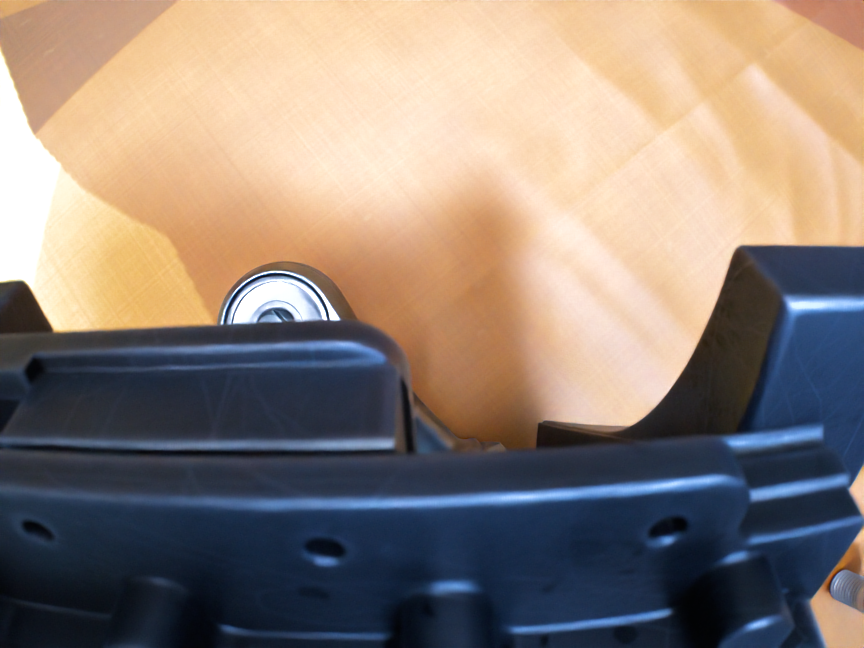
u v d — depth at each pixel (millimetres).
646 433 83
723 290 59
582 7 195
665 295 191
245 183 182
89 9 180
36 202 175
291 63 185
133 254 178
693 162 195
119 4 181
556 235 189
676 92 196
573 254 189
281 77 185
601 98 193
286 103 184
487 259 187
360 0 188
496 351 185
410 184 186
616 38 195
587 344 188
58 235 176
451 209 187
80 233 176
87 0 180
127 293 177
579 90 193
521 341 186
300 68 185
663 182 193
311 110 185
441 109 188
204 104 182
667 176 193
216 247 180
